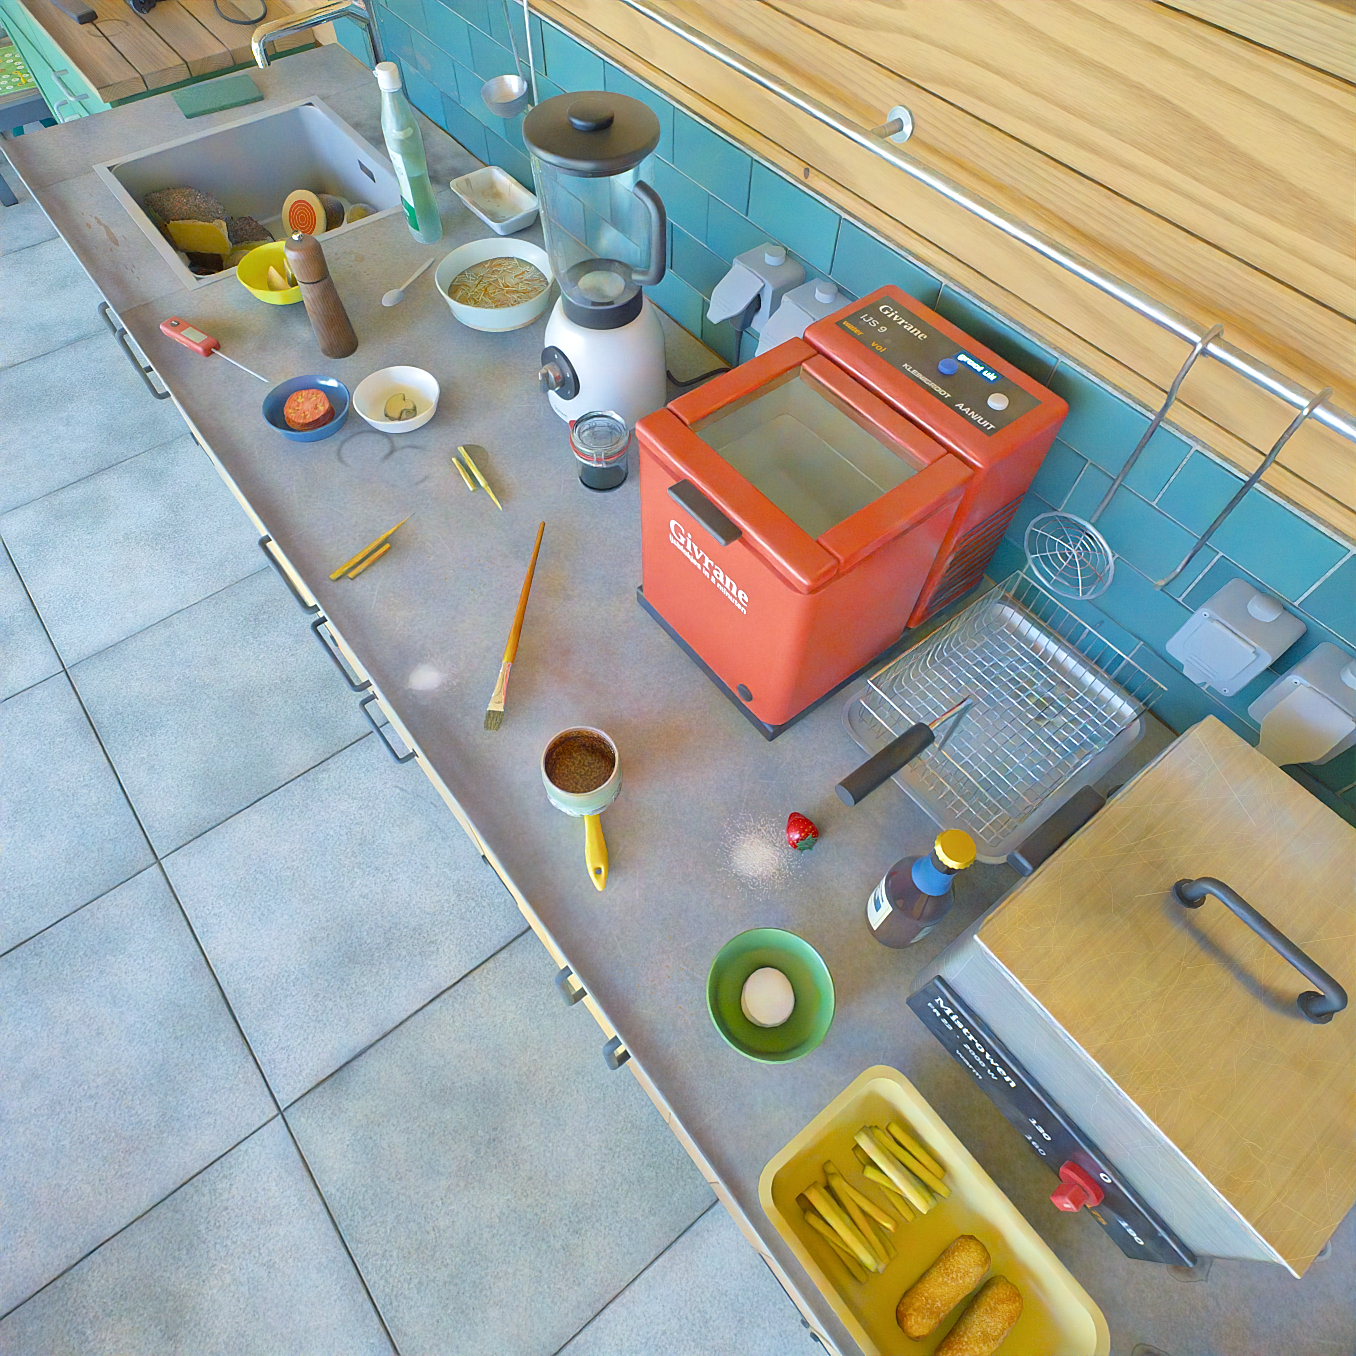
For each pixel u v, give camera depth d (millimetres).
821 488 908
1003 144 758
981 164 784
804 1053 727
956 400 781
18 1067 1578
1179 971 593
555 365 1097
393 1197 1480
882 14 784
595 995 788
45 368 2584
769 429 888
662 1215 1473
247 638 2083
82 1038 1605
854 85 847
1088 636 971
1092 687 966
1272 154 604
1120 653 891
